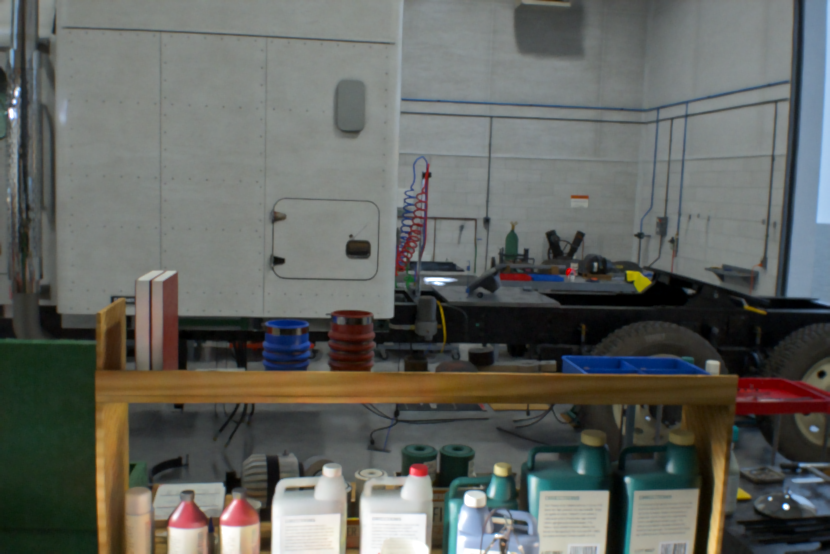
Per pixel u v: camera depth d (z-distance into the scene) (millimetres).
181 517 2013
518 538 1815
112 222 4493
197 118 4474
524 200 12869
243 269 4601
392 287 4739
